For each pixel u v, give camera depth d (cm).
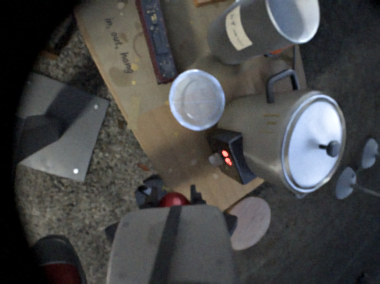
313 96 28.3
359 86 192.5
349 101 188.7
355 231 274.3
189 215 18.1
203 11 37.4
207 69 41.0
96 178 94.9
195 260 13.3
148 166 107.2
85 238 97.6
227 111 41.8
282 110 27.8
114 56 32.0
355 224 268.3
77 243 96.4
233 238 90.4
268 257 179.3
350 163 218.8
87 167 90.5
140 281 11.3
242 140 34.7
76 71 80.7
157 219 17.2
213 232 16.3
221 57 39.4
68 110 80.9
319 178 33.3
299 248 203.3
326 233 226.1
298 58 52.7
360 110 202.4
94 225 98.9
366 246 322.7
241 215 89.6
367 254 340.7
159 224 16.5
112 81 32.9
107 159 95.4
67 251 27.4
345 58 170.6
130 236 15.0
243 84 46.1
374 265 396.8
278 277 198.5
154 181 105.3
